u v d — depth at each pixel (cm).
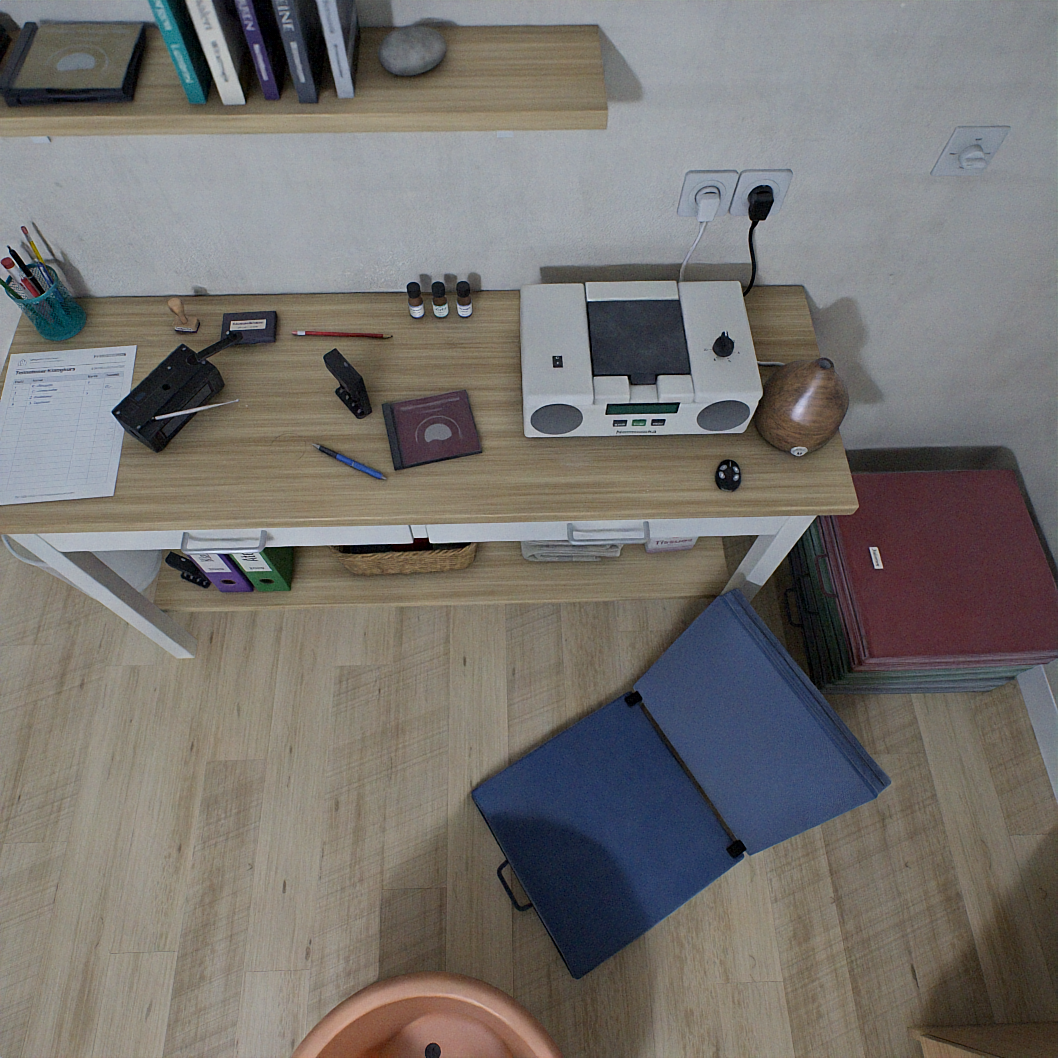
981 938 161.3
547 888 159.8
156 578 195.9
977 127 110.9
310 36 85.9
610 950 154.9
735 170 116.5
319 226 123.8
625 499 118.4
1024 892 165.3
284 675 185.0
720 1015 154.8
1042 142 114.0
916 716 182.0
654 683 170.6
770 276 136.9
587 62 92.8
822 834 170.2
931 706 183.1
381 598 174.6
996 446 192.0
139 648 187.6
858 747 133.5
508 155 113.2
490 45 94.1
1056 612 158.5
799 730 138.5
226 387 127.2
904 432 184.8
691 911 163.1
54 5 92.7
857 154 114.9
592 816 166.2
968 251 133.0
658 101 106.3
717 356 116.5
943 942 160.9
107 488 118.2
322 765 175.7
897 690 180.6
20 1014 153.7
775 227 126.9
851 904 164.0
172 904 162.8
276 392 126.8
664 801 167.7
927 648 154.8
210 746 177.4
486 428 124.0
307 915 162.1
